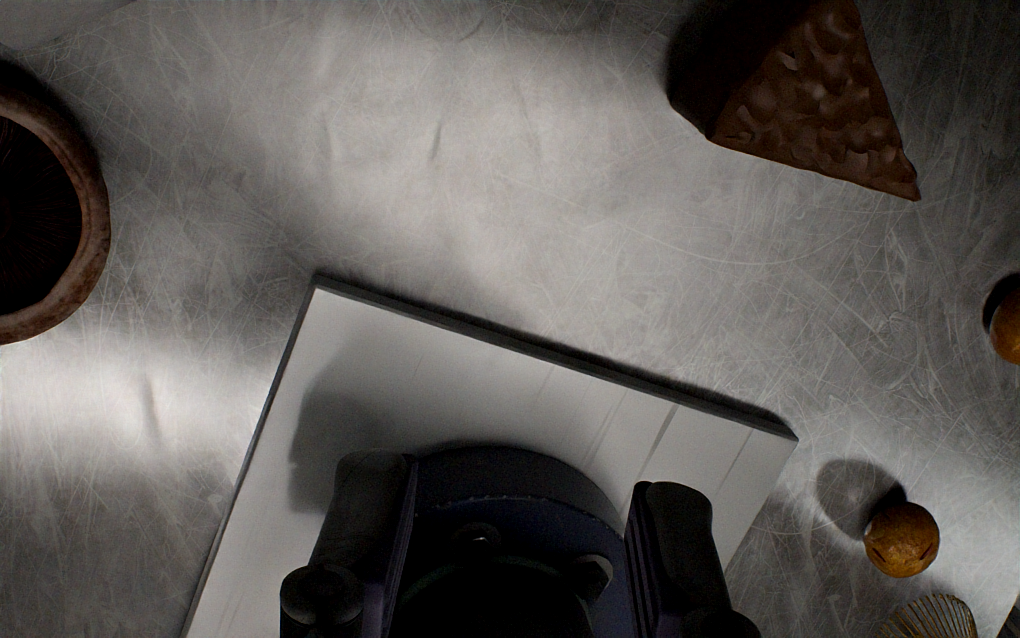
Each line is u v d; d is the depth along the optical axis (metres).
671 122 0.522
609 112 0.515
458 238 0.527
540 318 0.552
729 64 0.474
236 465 0.556
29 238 0.466
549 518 0.528
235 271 0.514
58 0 0.359
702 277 0.559
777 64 0.451
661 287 0.557
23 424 0.526
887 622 0.683
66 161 0.441
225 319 0.523
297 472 0.546
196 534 0.568
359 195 0.510
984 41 0.532
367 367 0.529
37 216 0.459
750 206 0.547
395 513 0.176
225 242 0.507
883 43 0.524
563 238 0.537
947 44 0.530
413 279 0.532
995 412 0.629
